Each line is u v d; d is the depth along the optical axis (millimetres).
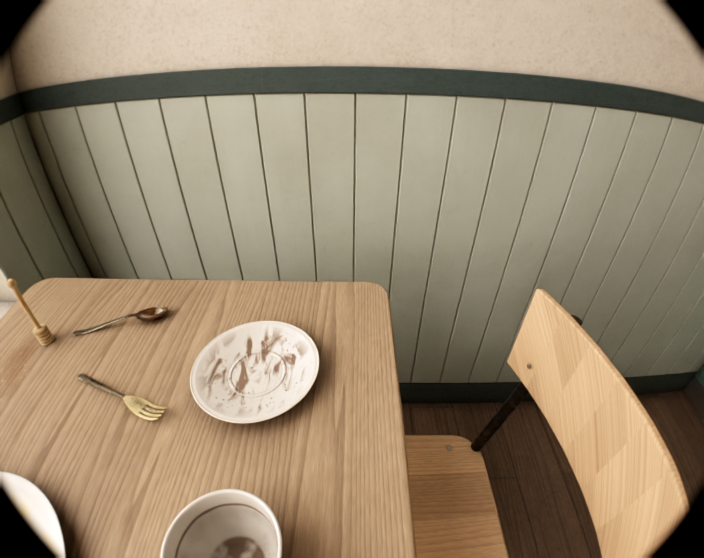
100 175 740
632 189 750
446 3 561
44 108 644
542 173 735
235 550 271
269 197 775
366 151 714
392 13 573
